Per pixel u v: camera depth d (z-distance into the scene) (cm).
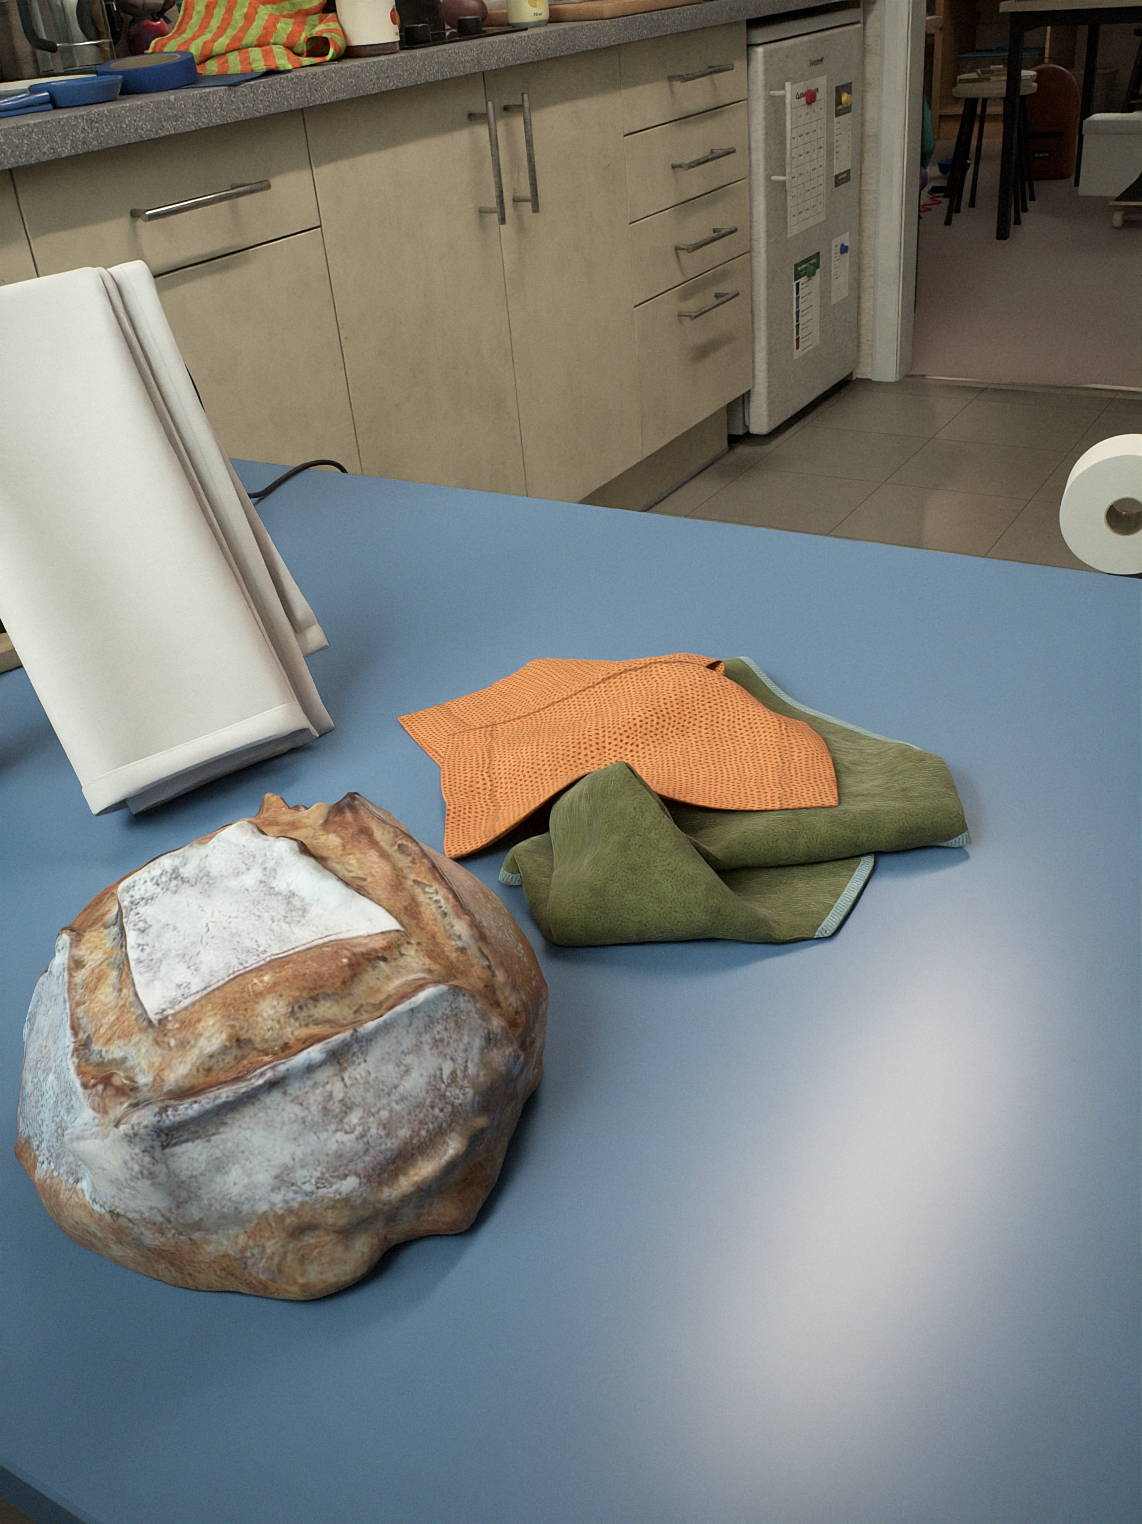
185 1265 37.0
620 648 69.9
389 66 176.0
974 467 289.4
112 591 58.6
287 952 38.9
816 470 295.2
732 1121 41.6
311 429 183.5
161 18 191.0
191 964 39.0
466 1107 38.4
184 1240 36.4
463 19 201.3
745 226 280.7
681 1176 40.0
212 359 166.1
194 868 41.4
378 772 61.2
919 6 307.9
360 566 82.1
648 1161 40.5
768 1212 38.6
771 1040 44.5
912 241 335.4
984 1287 35.9
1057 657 65.4
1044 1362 33.9
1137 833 52.7
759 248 286.4
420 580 79.5
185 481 60.8
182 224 157.9
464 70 188.8
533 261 219.2
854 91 308.8
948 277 441.1
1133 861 51.2
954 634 68.3
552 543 82.8
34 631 56.4
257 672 60.0
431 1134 37.6
